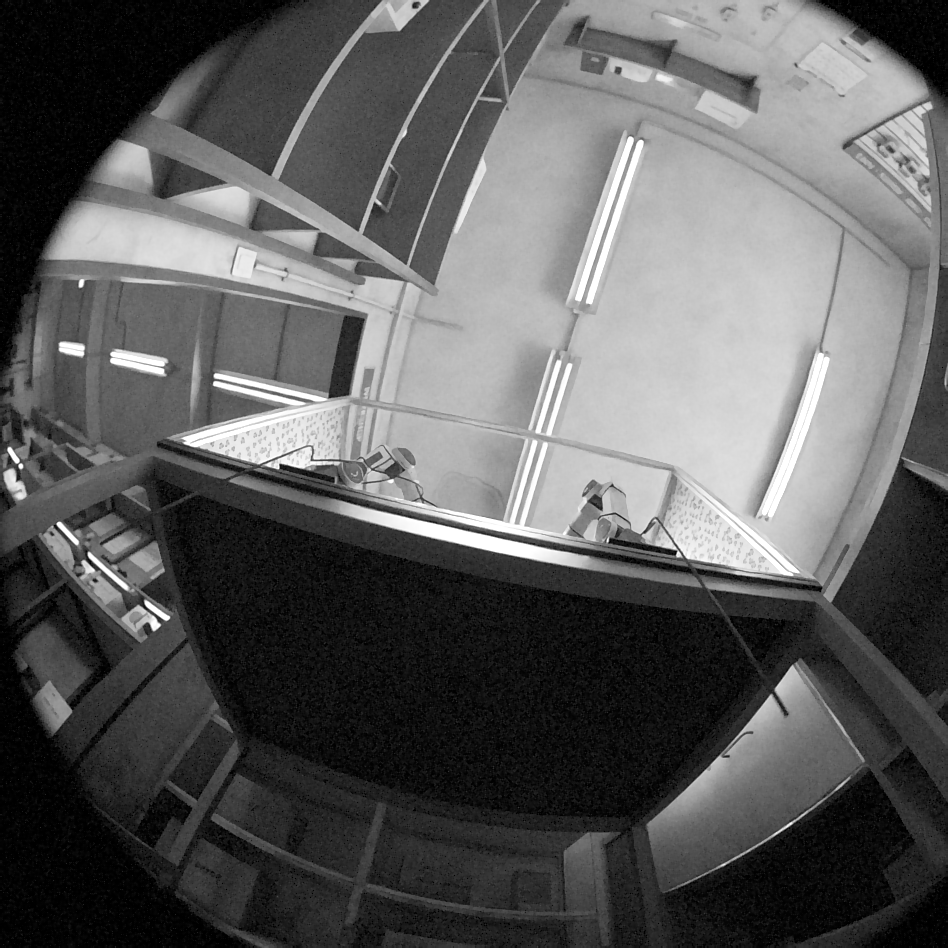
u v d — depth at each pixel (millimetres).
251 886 370
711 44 849
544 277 2142
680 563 553
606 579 499
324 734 720
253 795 675
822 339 2223
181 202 369
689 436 2498
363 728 696
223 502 456
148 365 2080
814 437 2494
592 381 2374
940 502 601
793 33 500
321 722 700
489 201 1946
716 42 818
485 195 1929
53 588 515
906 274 1953
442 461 2539
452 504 2644
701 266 2098
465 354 2302
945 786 157
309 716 695
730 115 1288
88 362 1786
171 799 494
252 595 570
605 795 803
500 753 713
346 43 240
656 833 888
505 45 686
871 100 649
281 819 651
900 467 570
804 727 602
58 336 1682
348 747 735
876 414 2416
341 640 598
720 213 1950
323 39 221
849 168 1339
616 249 2075
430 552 483
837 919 329
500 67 783
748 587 539
